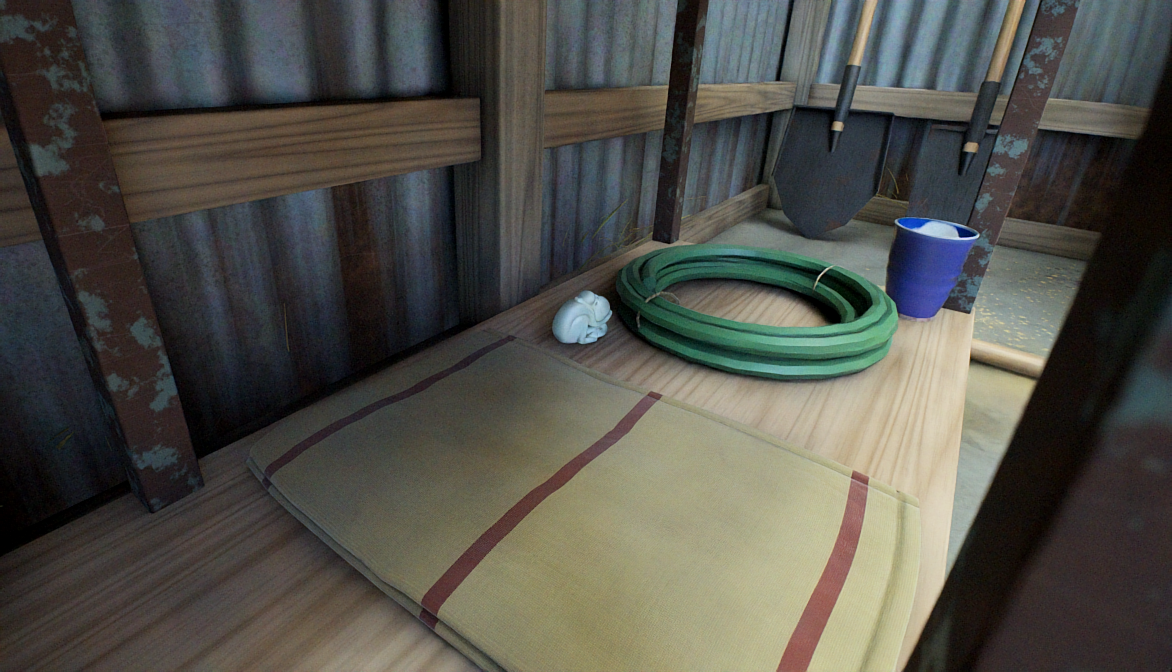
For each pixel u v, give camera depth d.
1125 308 0.056
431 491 0.373
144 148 0.382
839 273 0.697
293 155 0.468
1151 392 0.052
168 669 0.278
